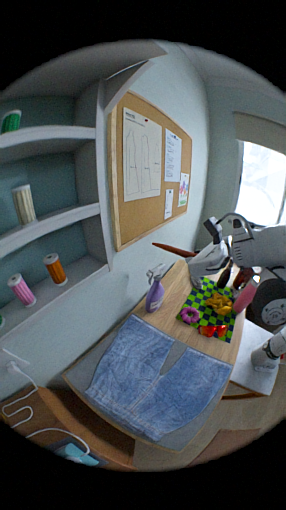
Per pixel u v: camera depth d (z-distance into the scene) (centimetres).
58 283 19.6
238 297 52.5
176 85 21.8
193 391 25.2
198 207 105.1
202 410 17.7
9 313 13.1
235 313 52.3
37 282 20.0
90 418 21.1
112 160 23.3
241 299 49.1
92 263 26.0
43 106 6.3
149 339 44.7
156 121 26.8
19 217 11.4
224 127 65.5
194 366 33.6
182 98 29.7
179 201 61.3
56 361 28.7
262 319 14.6
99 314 41.9
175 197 56.2
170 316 55.4
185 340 44.8
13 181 10.7
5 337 9.3
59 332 28.4
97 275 23.6
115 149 22.4
